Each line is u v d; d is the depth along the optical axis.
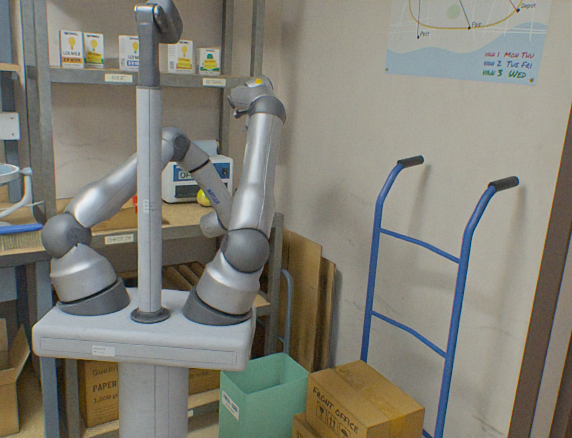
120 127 2.227
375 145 2.038
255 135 1.375
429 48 1.778
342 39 2.143
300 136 2.446
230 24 2.303
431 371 1.901
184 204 2.170
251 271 1.295
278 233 2.111
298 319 2.353
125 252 2.372
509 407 1.644
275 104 1.406
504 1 1.537
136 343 1.223
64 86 2.079
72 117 2.121
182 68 2.031
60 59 1.863
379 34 1.968
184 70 2.037
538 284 1.513
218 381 2.226
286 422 1.934
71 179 2.177
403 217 1.949
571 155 1.403
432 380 1.900
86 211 1.307
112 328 1.237
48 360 1.690
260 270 1.312
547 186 1.479
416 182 1.881
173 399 1.337
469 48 1.648
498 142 1.595
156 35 1.140
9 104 1.944
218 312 1.285
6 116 1.899
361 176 2.121
